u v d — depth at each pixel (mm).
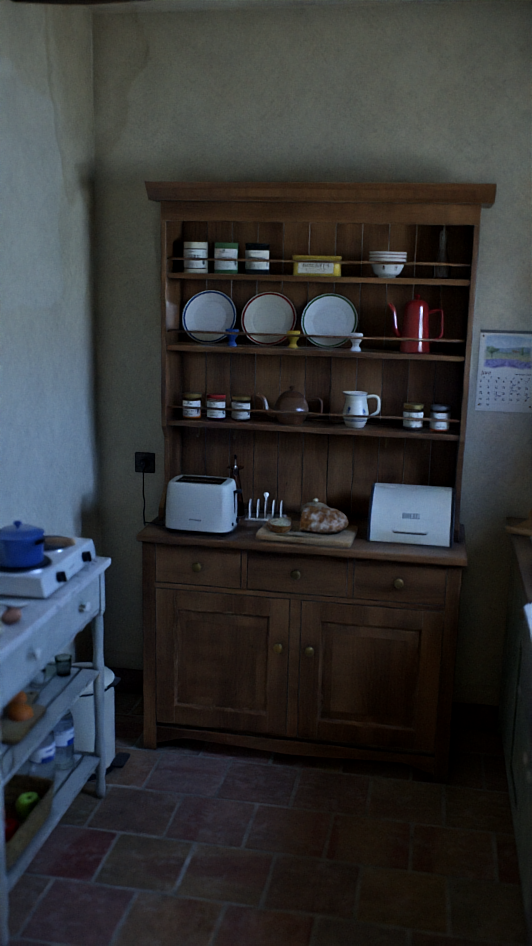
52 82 3104
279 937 2520
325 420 3453
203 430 3615
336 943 2503
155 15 3351
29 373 3065
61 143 3207
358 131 3307
